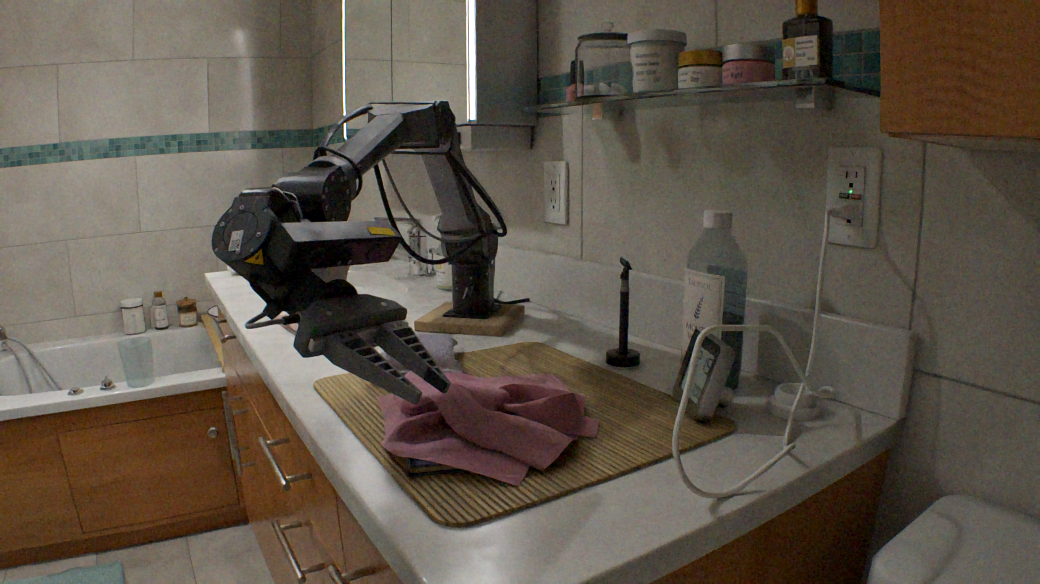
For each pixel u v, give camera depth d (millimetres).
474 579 411
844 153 681
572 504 509
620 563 427
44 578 1503
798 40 612
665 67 796
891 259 653
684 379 708
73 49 2005
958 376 596
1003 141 398
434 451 570
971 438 585
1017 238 526
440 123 801
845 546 654
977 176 555
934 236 605
